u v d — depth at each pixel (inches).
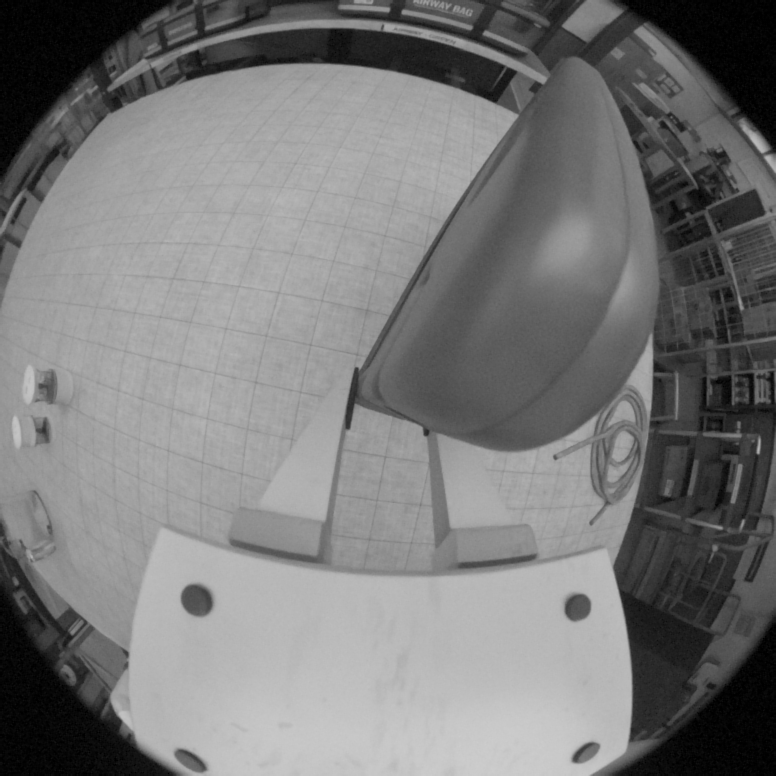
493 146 13.82
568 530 13.42
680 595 43.30
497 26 7.24
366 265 11.66
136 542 8.55
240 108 10.34
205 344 10.12
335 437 3.70
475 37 9.63
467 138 13.42
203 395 10.03
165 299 9.69
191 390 9.92
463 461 3.62
